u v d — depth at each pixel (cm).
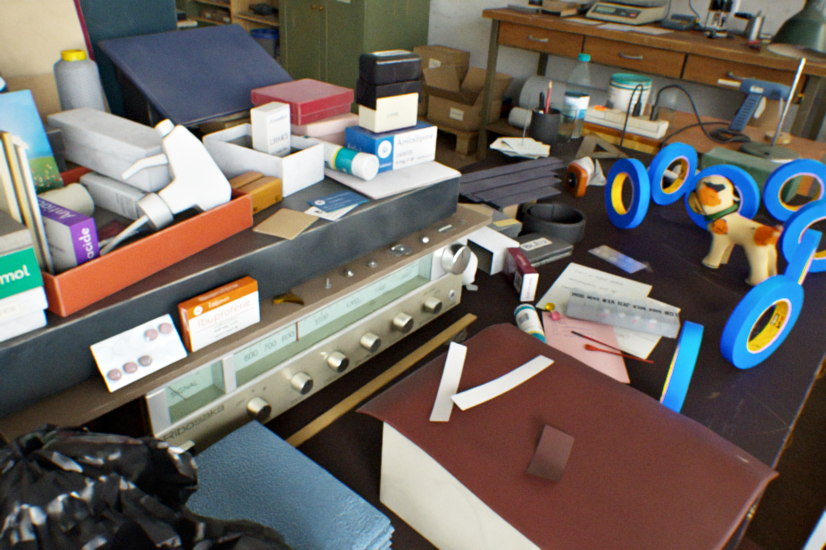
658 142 168.0
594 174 139.5
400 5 423.6
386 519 53.0
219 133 77.8
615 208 122.6
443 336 85.8
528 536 45.8
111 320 51.8
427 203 80.2
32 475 35.7
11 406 47.9
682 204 134.7
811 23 129.8
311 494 54.5
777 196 127.9
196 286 57.2
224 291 57.7
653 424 56.2
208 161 62.1
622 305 91.7
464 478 49.9
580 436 54.4
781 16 314.6
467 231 83.2
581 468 51.2
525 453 52.2
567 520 46.6
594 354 84.7
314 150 75.1
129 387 52.2
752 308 77.3
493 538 51.3
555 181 127.8
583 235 117.9
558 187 138.8
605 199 126.1
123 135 64.0
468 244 111.3
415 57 78.3
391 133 80.0
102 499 37.3
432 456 51.6
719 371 83.4
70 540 35.3
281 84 89.7
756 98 175.6
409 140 81.5
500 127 370.0
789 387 81.3
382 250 76.4
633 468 51.5
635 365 83.4
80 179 66.7
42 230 50.7
